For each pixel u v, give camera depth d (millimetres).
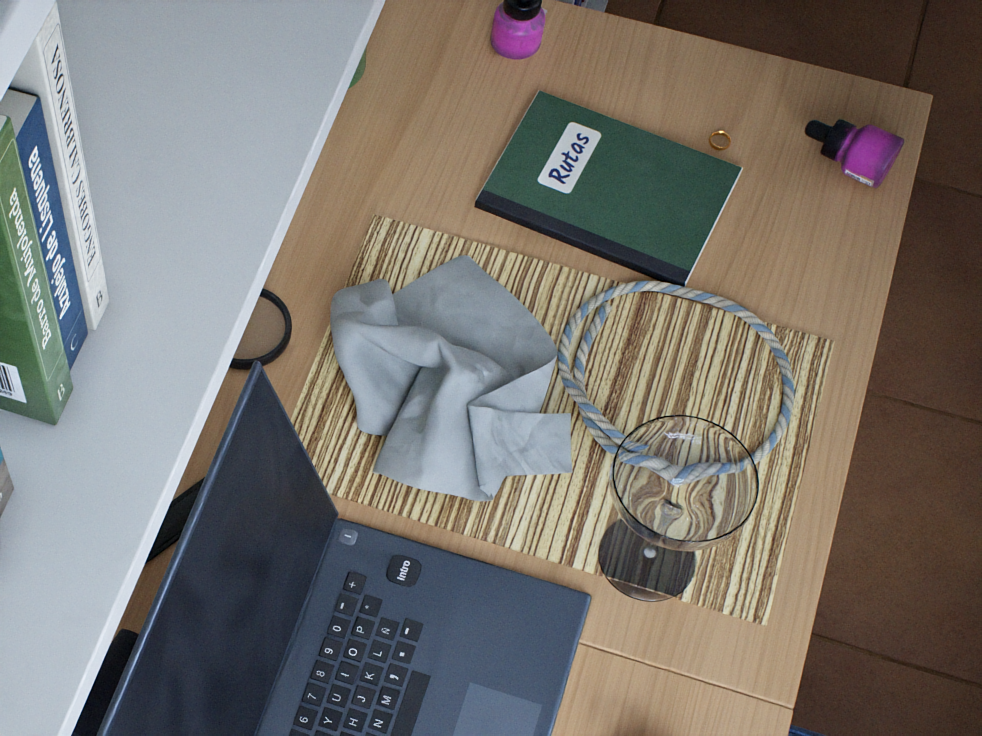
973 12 2604
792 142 1561
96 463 866
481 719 1292
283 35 995
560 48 1613
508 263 1498
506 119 1575
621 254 1491
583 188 1524
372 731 1289
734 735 1302
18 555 843
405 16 1632
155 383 888
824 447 1416
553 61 1606
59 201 791
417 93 1589
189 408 881
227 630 1206
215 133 963
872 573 2176
